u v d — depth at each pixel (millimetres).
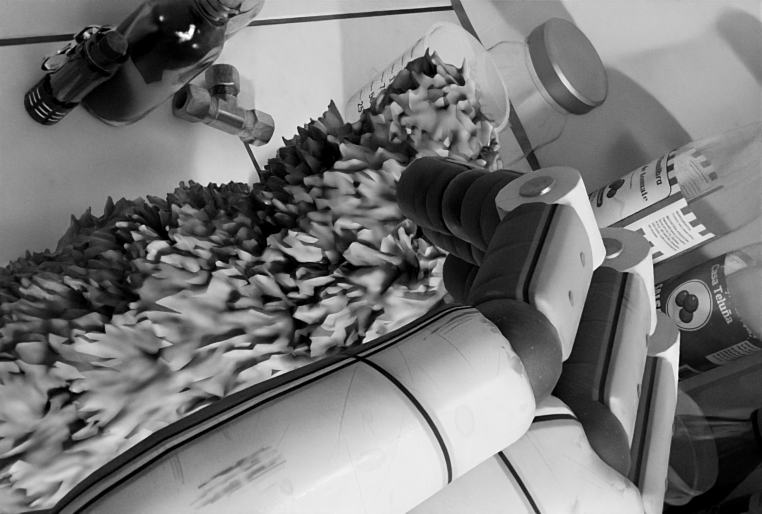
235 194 444
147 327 406
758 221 764
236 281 417
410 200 215
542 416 163
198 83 641
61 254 434
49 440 400
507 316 159
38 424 399
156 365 407
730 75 756
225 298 418
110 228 438
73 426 401
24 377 398
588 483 162
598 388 174
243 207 438
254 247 423
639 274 200
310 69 713
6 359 398
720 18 753
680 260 800
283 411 149
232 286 418
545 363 159
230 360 412
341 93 725
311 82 709
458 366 152
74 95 540
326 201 416
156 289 413
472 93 428
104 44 521
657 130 791
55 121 556
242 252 418
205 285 418
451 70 431
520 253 172
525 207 184
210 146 629
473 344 154
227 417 149
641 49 787
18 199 531
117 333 406
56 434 401
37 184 541
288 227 422
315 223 415
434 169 213
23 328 403
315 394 150
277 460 145
